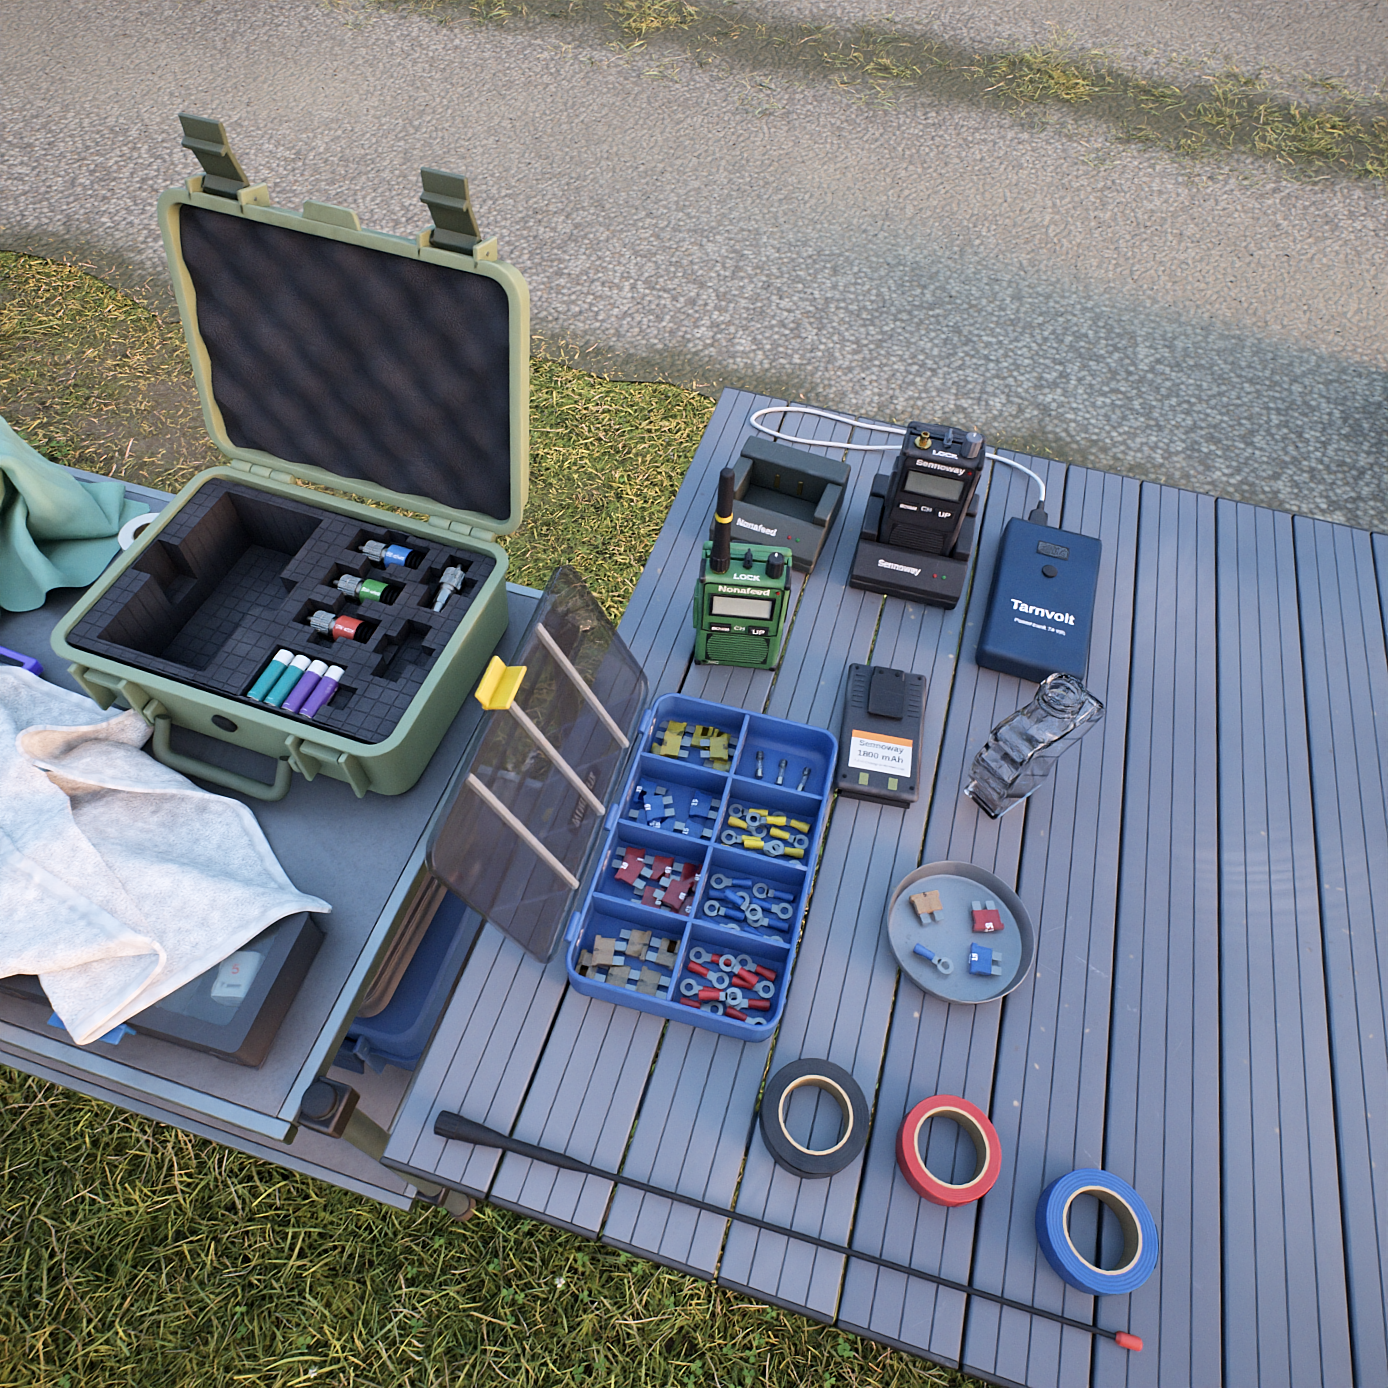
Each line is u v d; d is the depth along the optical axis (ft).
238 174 2.358
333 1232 3.722
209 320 2.622
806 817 2.150
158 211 2.446
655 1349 3.549
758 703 2.334
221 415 2.835
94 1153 3.851
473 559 2.717
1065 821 2.181
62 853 2.263
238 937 2.193
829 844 2.130
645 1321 3.553
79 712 2.695
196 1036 2.087
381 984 2.924
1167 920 2.056
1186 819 2.195
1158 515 2.742
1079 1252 1.701
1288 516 2.758
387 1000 3.075
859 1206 1.733
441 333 2.443
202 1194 3.783
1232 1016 1.945
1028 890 2.084
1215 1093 1.860
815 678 2.382
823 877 2.085
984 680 2.396
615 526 5.870
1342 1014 1.955
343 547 2.726
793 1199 1.733
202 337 2.673
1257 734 2.332
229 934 2.199
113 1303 3.573
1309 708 2.382
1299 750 2.310
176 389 6.414
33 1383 3.417
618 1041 1.877
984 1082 1.857
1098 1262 1.704
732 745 2.250
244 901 2.238
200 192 2.390
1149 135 8.805
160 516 2.751
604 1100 1.816
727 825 2.133
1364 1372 1.617
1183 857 2.141
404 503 2.780
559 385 6.593
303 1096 2.147
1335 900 2.095
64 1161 3.809
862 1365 3.543
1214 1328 1.644
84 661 2.462
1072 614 2.423
